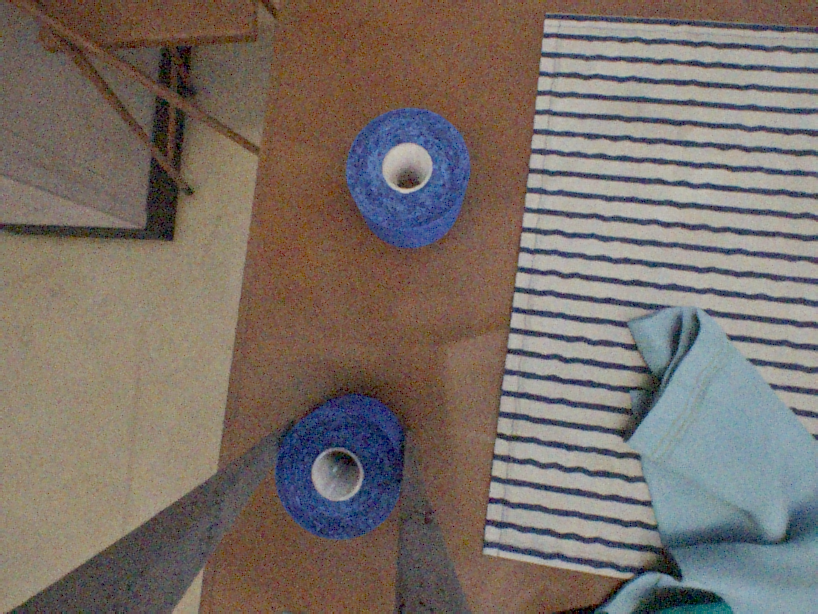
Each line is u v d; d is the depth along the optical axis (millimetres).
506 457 191
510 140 201
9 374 994
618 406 188
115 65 475
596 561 185
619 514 185
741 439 164
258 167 213
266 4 740
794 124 190
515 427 191
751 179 190
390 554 194
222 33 474
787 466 170
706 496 181
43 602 73
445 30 208
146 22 480
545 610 187
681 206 192
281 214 209
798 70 191
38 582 956
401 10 210
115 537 947
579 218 195
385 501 158
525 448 190
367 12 212
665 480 182
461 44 206
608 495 186
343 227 206
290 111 212
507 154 201
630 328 187
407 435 179
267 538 199
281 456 163
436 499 194
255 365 205
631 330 187
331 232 206
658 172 193
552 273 194
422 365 198
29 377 989
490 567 190
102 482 958
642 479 185
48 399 982
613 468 187
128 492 951
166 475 946
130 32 481
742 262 188
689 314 181
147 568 84
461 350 197
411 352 199
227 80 994
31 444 978
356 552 195
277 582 197
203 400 950
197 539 103
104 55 461
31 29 616
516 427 191
